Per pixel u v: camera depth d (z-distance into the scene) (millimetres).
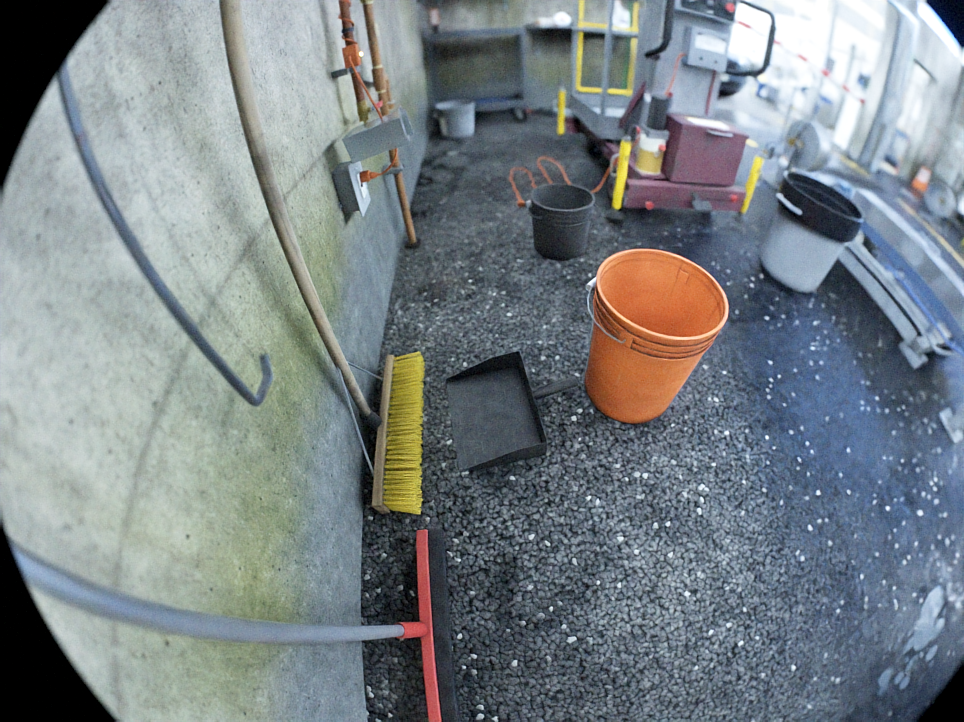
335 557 596
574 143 2365
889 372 1002
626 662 566
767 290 1298
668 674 536
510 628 628
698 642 573
